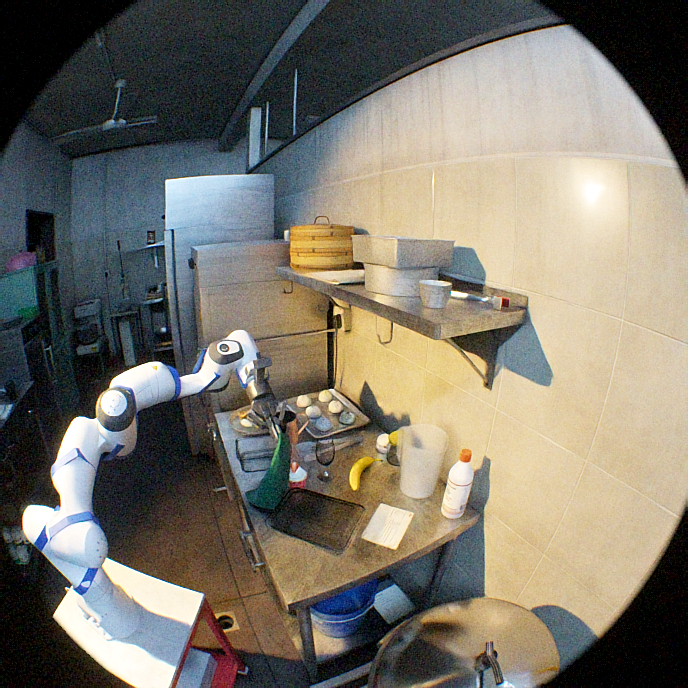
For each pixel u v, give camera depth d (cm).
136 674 43.3
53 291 242.7
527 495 73.7
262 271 143.3
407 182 102.6
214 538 174.9
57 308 239.9
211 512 195.4
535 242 65.6
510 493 79.2
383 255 78.2
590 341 56.3
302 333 157.7
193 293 190.1
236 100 298.1
